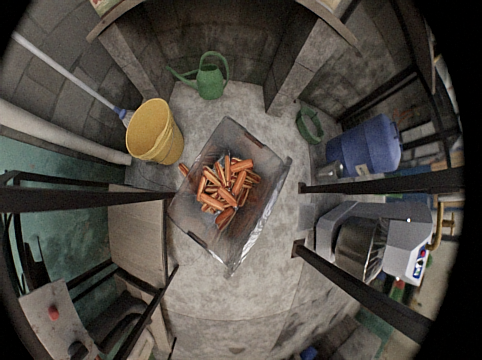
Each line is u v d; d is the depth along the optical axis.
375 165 0.226
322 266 0.323
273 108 0.601
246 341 0.475
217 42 0.417
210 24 0.311
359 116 0.469
